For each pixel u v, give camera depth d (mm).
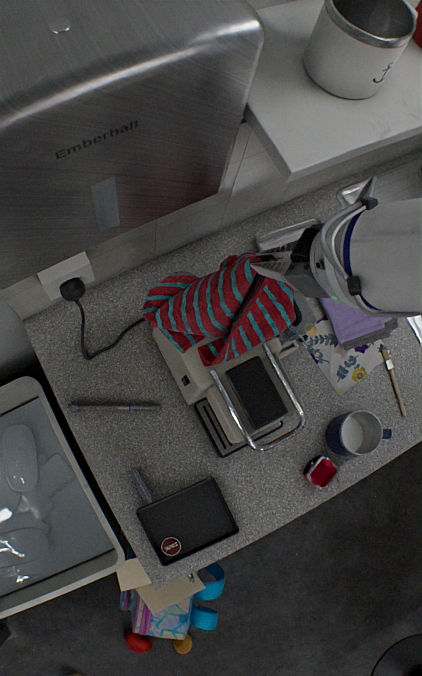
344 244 476
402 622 1860
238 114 475
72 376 1065
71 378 1064
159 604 1371
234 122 486
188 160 518
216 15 360
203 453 1057
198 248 1152
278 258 641
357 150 495
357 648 1821
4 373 1423
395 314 503
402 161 1264
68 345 1078
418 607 1880
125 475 1032
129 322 1102
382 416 1111
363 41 416
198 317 769
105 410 1057
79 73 338
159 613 1432
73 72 337
